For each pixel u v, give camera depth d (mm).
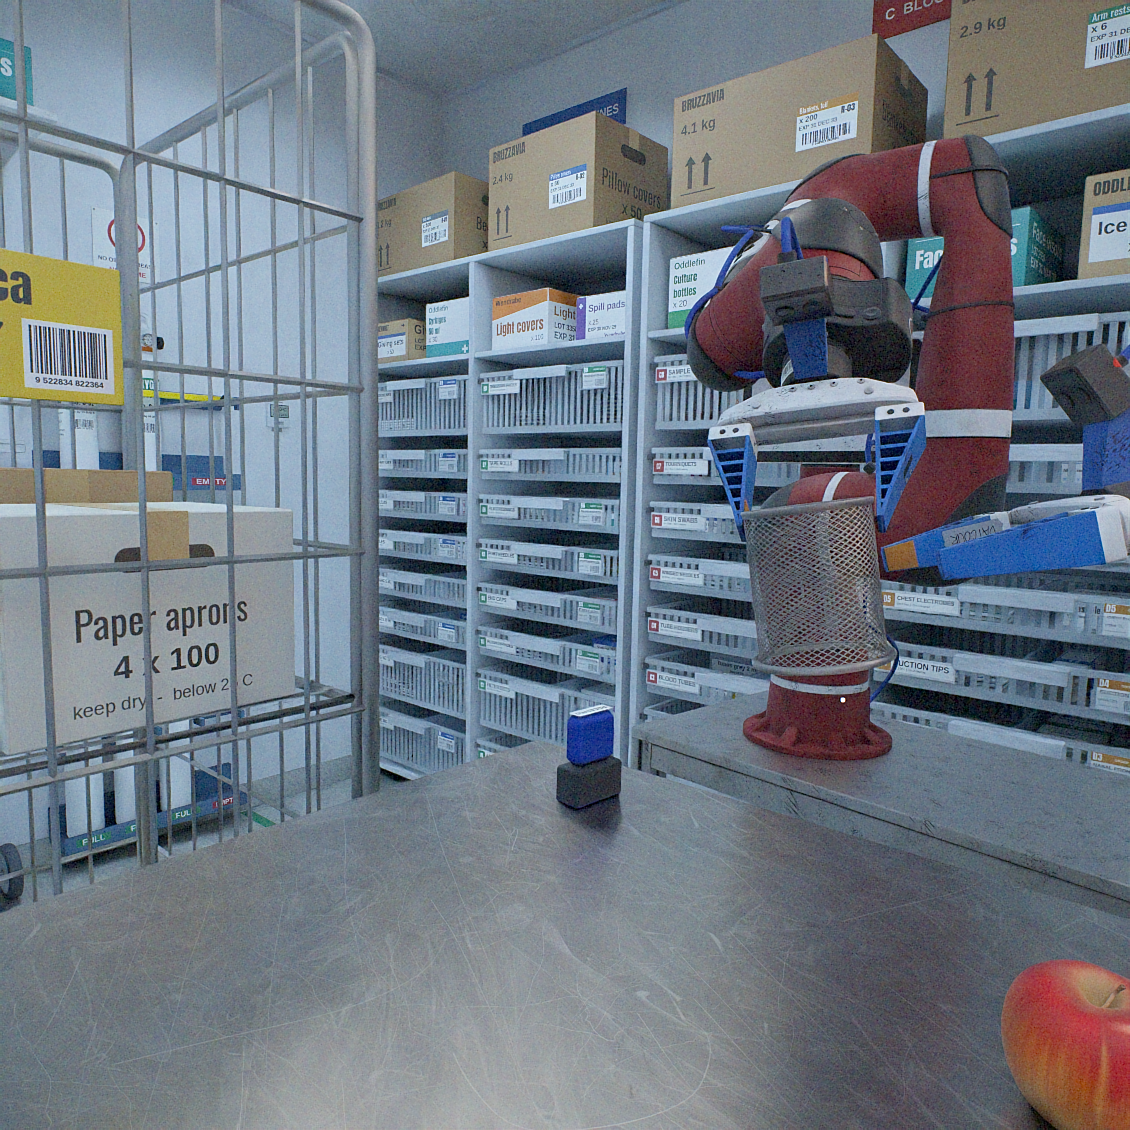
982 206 918
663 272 2344
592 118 2428
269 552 949
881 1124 385
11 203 2382
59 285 717
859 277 626
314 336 1045
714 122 2171
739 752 1147
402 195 3023
